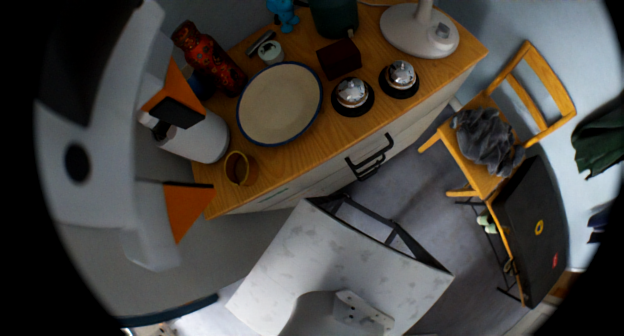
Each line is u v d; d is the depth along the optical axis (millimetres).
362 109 338
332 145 333
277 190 377
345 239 305
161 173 298
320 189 682
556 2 180
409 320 193
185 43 254
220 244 343
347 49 347
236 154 338
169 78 54
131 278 73
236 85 396
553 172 432
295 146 344
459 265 764
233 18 456
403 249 919
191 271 208
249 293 270
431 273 238
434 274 236
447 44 331
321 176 470
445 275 228
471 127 686
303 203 347
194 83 374
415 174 1099
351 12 370
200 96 410
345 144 329
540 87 445
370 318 193
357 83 321
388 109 339
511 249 417
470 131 673
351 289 257
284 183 329
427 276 238
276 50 415
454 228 893
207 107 432
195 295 167
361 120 341
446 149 1114
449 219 928
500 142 594
